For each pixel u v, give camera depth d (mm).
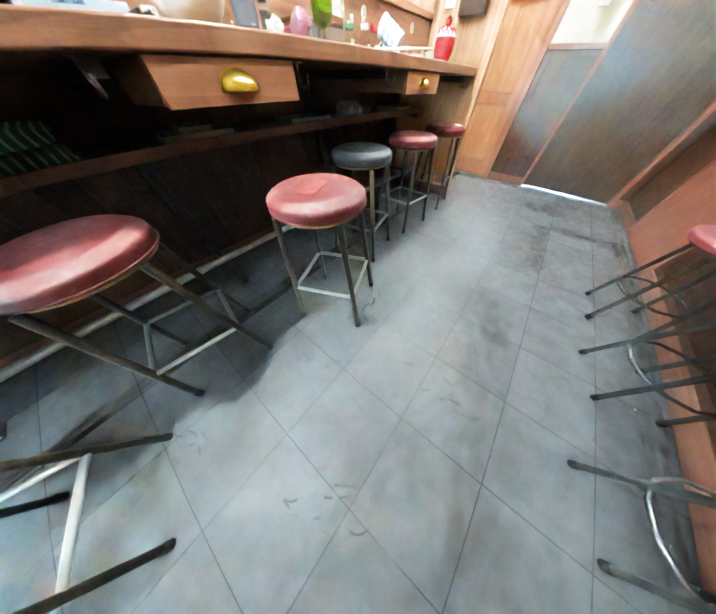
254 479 515
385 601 391
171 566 413
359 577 412
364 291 982
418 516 475
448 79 1227
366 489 507
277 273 1066
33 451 535
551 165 1805
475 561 428
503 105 1728
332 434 586
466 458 552
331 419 613
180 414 613
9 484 485
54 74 474
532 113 1631
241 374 701
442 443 575
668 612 375
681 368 663
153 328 632
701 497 322
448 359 749
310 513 476
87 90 526
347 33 826
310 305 919
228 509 476
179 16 354
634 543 441
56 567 400
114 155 495
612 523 464
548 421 613
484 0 950
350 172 1548
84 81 329
